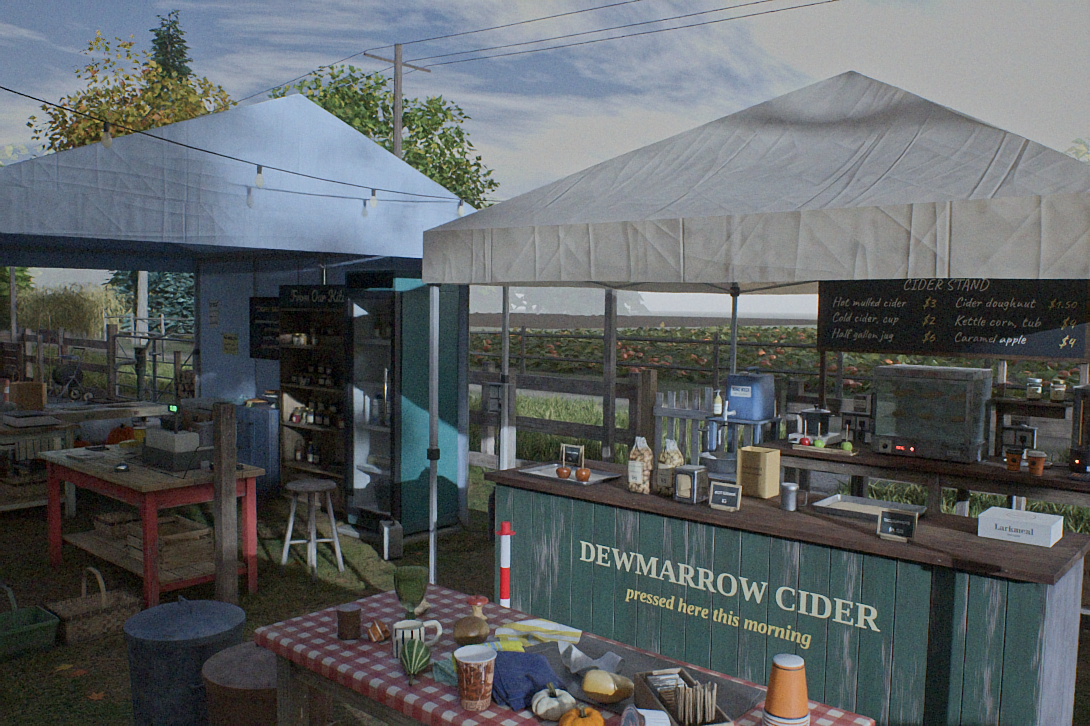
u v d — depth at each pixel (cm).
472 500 811.6
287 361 798.0
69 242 860.4
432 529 447.5
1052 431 589.5
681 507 377.2
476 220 428.2
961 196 280.2
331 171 537.1
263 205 504.1
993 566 294.7
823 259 308.3
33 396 723.1
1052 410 519.8
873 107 399.0
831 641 337.9
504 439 665.8
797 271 314.0
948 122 345.2
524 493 438.0
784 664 174.6
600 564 409.0
